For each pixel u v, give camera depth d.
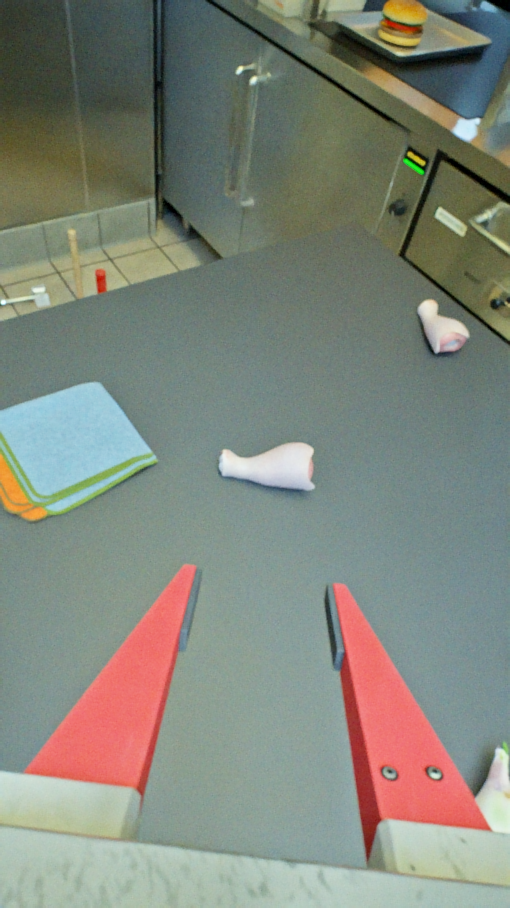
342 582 0.648
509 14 1.641
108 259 2.187
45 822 0.089
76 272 1.821
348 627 0.155
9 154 1.804
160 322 0.876
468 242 1.147
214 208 1.914
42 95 1.737
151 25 1.766
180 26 1.687
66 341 0.826
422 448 0.787
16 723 0.520
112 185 2.077
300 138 1.446
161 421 0.758
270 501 0.702
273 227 1.682
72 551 0.629
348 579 0.651
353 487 0.731
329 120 1.342
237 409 0.787
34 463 0.678
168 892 0.072
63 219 2.055
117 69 1.804
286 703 0.560
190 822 0.491
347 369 0.865
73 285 2.067
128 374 0.802
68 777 0.099
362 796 0.113
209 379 0.816
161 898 0.071
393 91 1.159
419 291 1.012
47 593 0.597
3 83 1.657
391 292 1.000
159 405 0.774
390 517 0.710
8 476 0.667
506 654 0.620
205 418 0.770
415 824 0.097
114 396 0.774
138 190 2.150
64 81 1.744
